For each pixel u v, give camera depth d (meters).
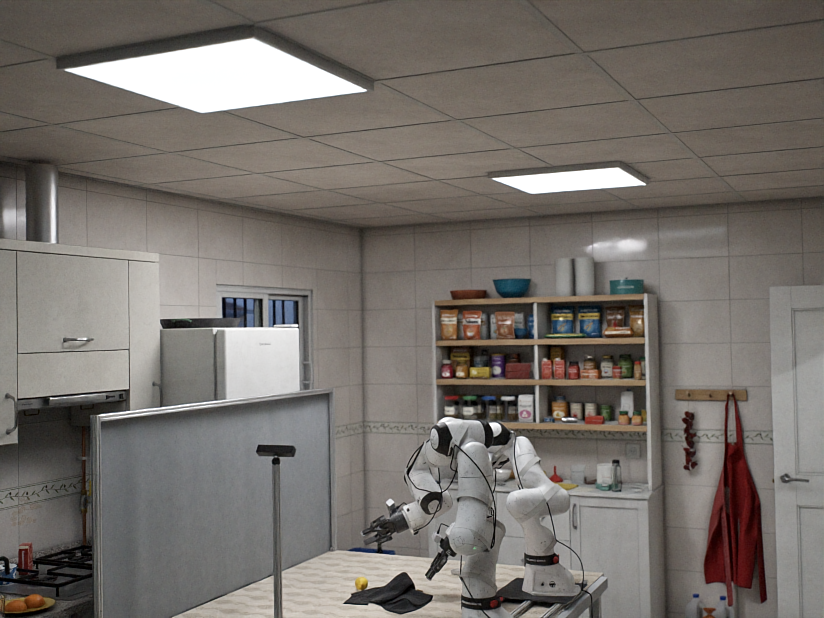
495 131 3.587
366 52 2.546
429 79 2.828
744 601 5.730
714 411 5.817
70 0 2.111
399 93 2.980
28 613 3.380
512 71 2.757
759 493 5.706
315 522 4.633
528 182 4.659
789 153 4.160
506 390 6.355
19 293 3.665
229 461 4.036
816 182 5.022
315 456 4.650
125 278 4.183
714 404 5.818
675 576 5.895
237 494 4.081
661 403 5.946
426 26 2.338
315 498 4.639
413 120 3.376
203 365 4.294
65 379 3.863
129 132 3.487
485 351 6.222
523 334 6.112
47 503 4.195
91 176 4.426
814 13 2.291
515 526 5.874
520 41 2.473
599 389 6.104
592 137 3.732
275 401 4.358
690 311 5.883
